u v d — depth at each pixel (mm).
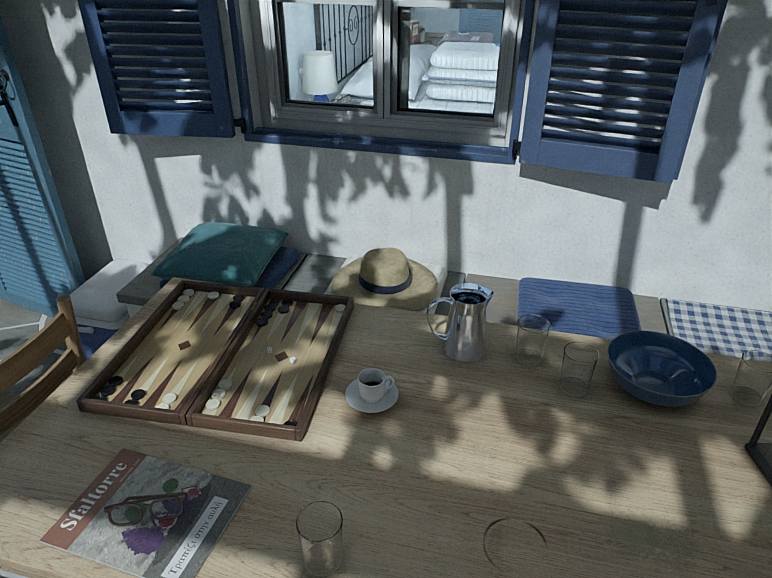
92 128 2373
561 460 1137
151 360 1377
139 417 1222
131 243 2639
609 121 1884
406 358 1393
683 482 1093
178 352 1402
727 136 1823
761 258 1993
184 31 2006
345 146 2144
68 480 1097
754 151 1827
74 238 2707
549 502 1057
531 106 1851
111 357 1397
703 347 1892
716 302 2113
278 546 984
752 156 1836
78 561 962
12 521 1024
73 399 1278
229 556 969
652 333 1366
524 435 1190
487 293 1360
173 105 2132
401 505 1051
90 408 1235
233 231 2242
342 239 2358
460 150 2066
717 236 1990
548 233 2132
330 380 1329
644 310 2082
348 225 2318
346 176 2210
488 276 2274
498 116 2106
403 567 953
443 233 2235
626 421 1223
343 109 2236
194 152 2316
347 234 2341
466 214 2172
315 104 2291
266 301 1570
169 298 1551
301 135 2201
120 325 2320
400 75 2118
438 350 1418
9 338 2685
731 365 1372
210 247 2151
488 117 2120
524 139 1910
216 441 1177
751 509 1044
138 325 1503
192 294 1606
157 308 1512
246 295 1603
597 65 1745
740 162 1853
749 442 1152
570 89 1807
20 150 2282
